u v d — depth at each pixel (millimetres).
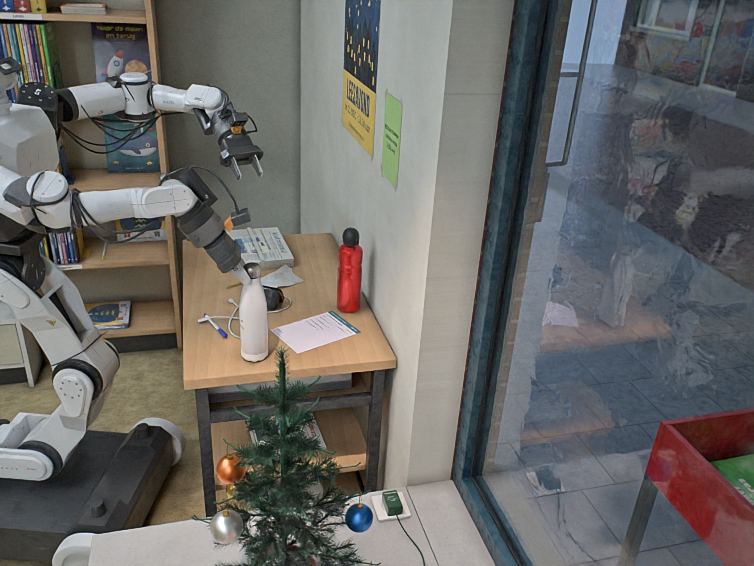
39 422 2093
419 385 1634
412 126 1520
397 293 1733
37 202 1373
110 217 1452
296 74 3006
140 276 3225
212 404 1805
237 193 3181
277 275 2141
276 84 3003
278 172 3188
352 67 2035
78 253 2844
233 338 1812
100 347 1921
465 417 1681
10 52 2416
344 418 2166
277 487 1231
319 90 2591
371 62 1819
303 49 2885
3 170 1406
